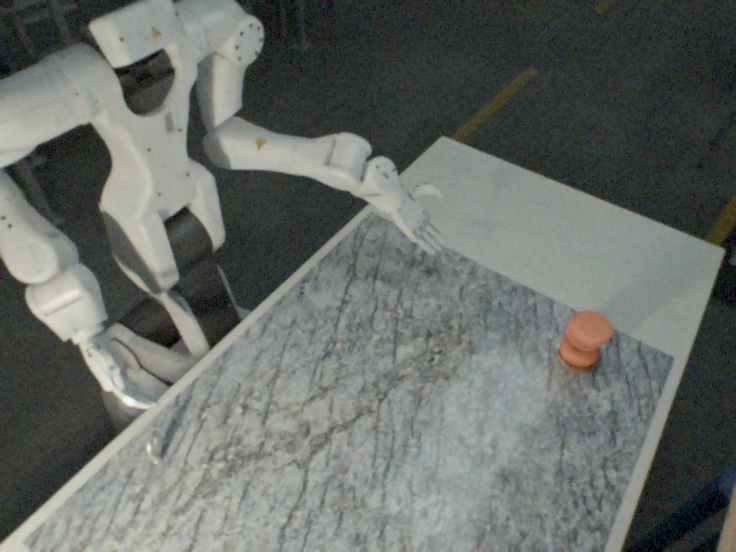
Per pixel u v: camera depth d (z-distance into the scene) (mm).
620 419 1140
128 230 1090
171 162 1045
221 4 986
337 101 3397
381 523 984
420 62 3772
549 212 1570
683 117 3430
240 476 1030
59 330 970
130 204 1049
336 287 1350
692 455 1935
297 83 3522
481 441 1096
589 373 1211
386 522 985
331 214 2702
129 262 1195
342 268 1393
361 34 4020
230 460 1050
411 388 1170
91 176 2825
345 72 3640
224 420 1104
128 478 1020
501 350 1244
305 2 4356
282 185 2836
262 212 2693
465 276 1391
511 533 981
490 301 1339
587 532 987
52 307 963
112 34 788
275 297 1322
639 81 3714
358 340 1247
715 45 4128
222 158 1242
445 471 1052
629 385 1196
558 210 1577
